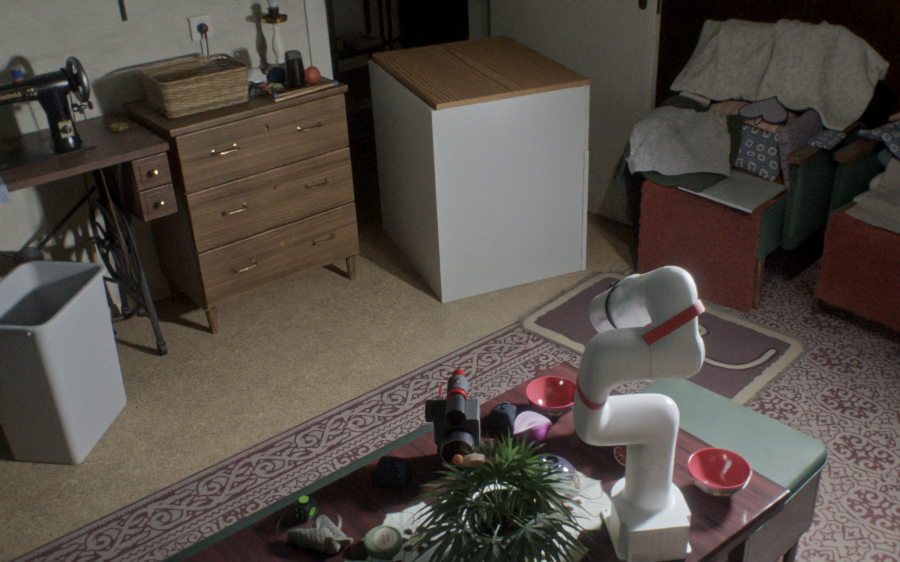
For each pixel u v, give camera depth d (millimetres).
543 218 3655
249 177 3341
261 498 2692
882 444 2795
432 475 1832
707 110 3628
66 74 2999
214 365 3326
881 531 2483
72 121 3049
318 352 3375
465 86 3447
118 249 3437
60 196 3379
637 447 1570
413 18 6478
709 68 3762
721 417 2248
